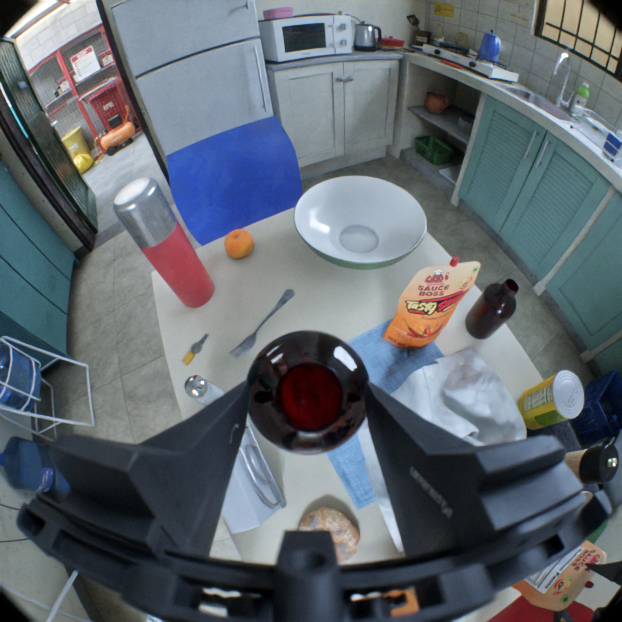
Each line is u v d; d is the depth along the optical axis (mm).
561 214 936
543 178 941
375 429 105
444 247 1503
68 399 1187
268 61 1147
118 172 2389
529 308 1277
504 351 439
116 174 2373
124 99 2549
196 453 70
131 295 1497
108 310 1461
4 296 782
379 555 304
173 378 460
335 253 530
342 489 361
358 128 1620
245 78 911
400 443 83
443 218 1620
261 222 627
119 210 301
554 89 838
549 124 728
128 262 1638
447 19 1082
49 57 1171
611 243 720
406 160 1909
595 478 189
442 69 1050
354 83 1314
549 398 302
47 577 450
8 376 673
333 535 310
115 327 1398
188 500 63
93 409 1160
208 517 73
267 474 374
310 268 552
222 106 982
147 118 1262
